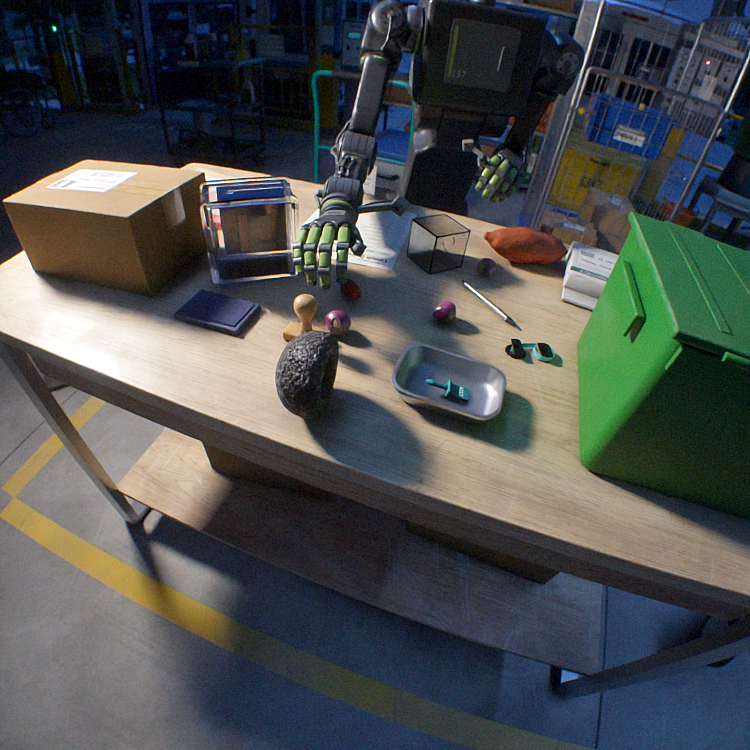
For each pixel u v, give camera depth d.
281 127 4.528
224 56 2.870
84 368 0.523
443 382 0.552
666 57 32.460
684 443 0.390
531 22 0.788
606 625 1.141
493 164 0.735
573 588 1.028
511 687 1.017
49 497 1.267
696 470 0.409
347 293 0.661
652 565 0.393
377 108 0.856
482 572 1.048
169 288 0.654
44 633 0.983
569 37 0.839
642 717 0.956
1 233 2.489
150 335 0.572
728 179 2.991
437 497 0.435
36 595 1.049
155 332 0.577
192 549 1.214
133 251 0.572
